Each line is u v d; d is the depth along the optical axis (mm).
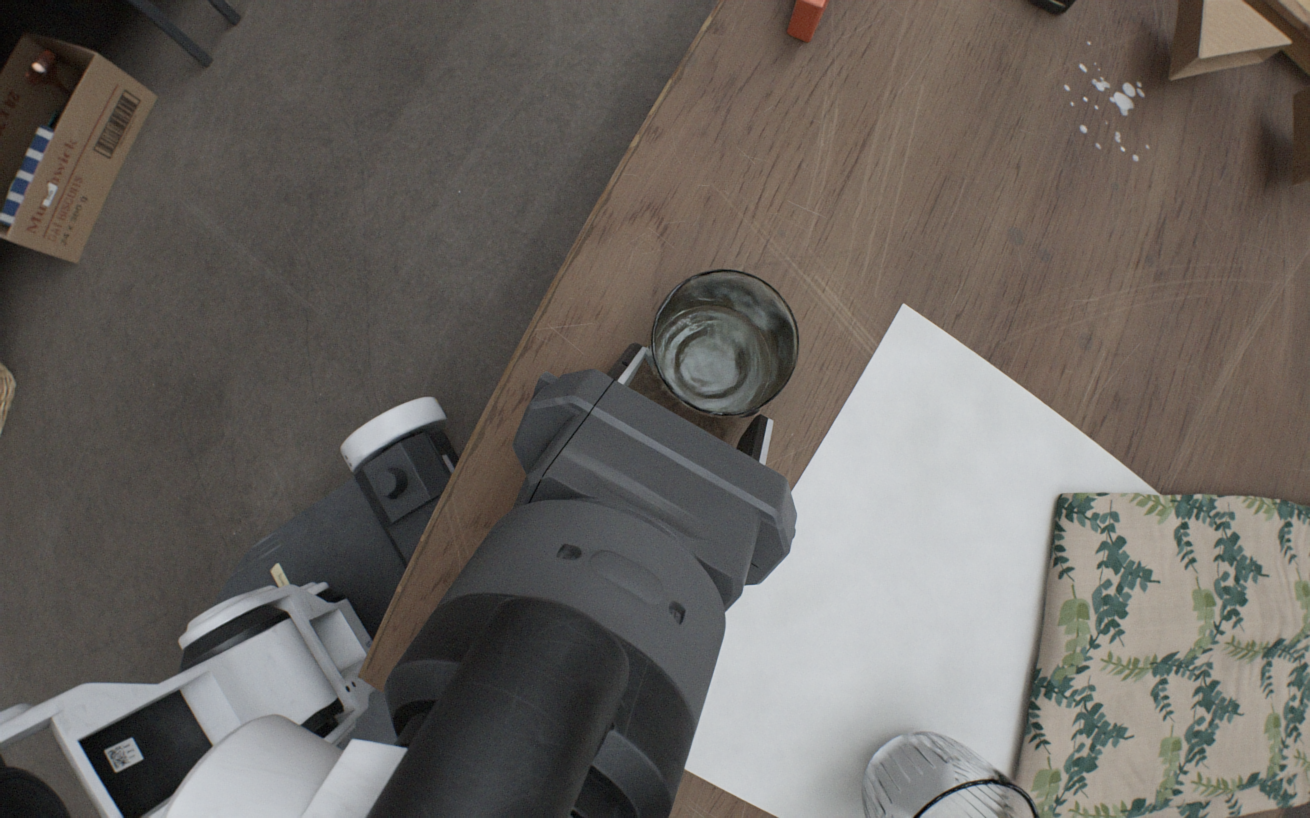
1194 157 377
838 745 364
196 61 1305
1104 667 346
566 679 126
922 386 371
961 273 374
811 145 377
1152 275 374
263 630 620
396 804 100
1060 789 347
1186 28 331
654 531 198
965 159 377
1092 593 348
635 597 178
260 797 119
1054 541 361
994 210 376
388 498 1055
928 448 370
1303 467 369
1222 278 374
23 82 1137
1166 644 345
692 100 378
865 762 363
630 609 175
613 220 375
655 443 255
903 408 371
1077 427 371
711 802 363
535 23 1302
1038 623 366
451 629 165
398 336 1279
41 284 1287
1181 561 358
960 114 378
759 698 365
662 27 1301
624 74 1297
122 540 1264
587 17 1303
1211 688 355
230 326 1281
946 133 377
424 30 1303
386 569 1094
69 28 1314
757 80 379
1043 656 354
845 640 366
